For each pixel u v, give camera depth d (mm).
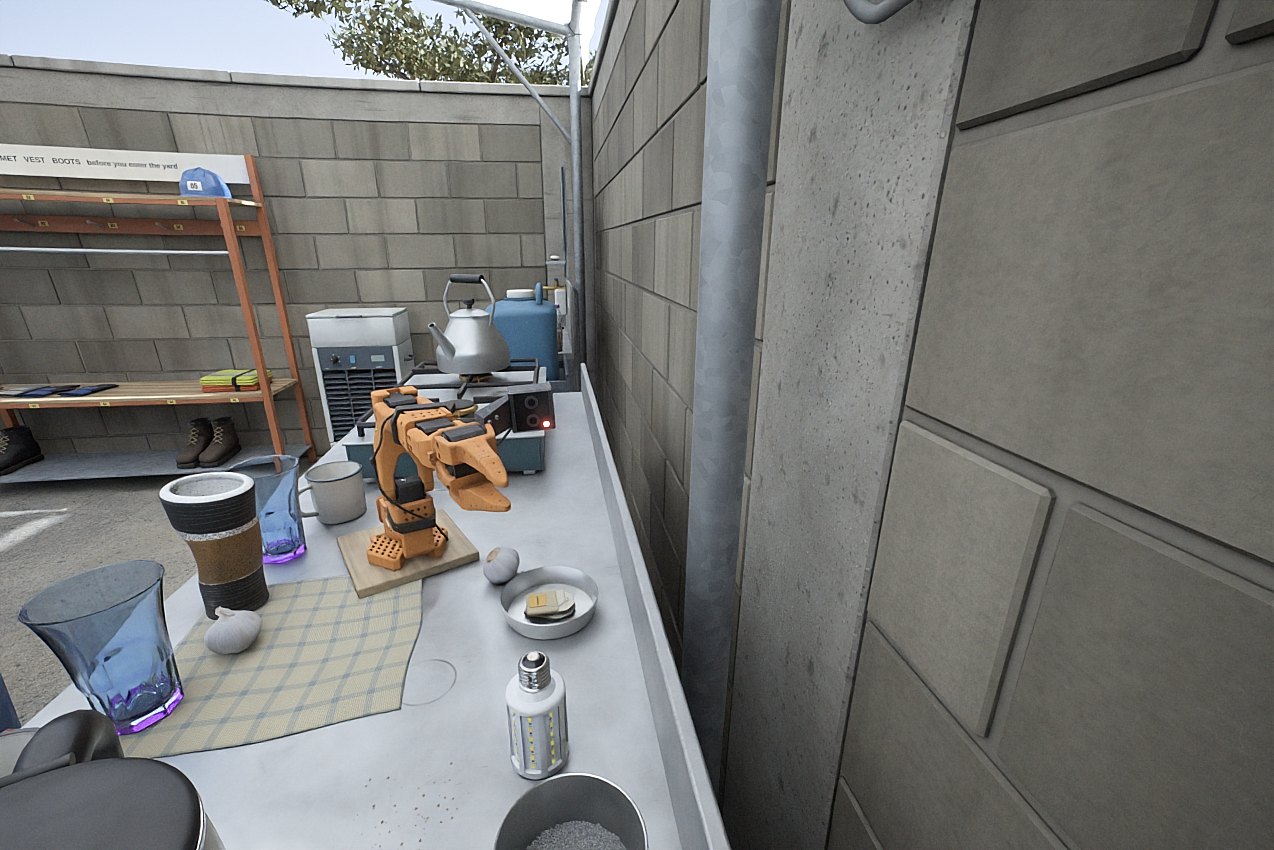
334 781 453
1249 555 227
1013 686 347
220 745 486
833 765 576
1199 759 247
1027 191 315
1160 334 251
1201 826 248
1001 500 340
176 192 2995
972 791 380
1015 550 331
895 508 448
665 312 1333
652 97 1377
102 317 3153
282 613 659
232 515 607
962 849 394
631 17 1655
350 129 2997
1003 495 338
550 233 3302
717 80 468
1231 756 235
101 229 2926
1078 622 296
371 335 2975
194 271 3131
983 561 356
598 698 535
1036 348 313
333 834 414
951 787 401
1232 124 226
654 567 1663
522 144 3126
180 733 500
